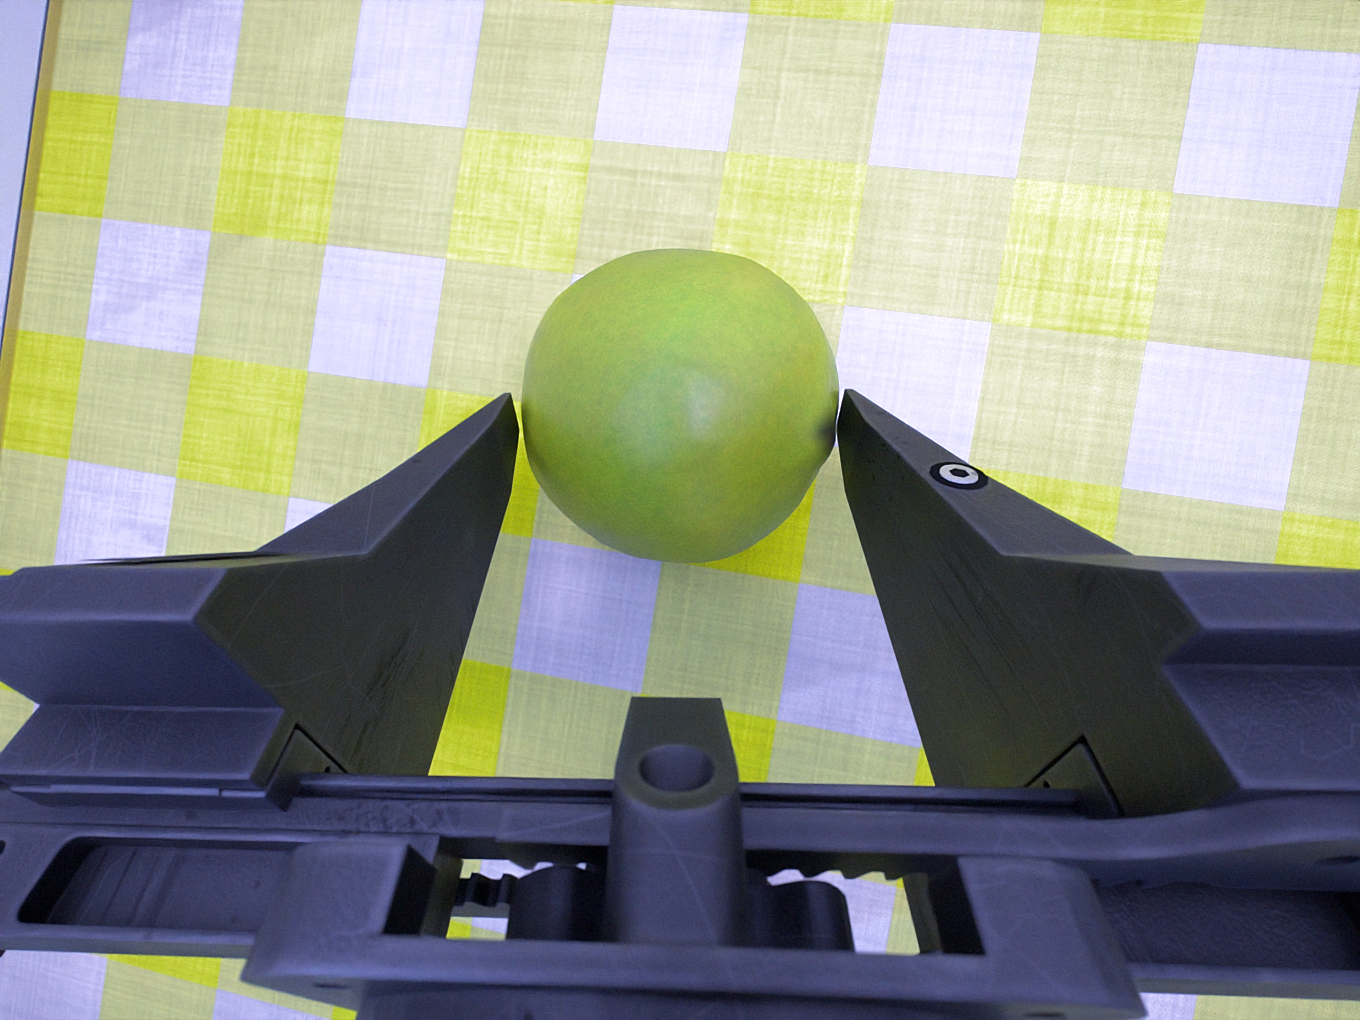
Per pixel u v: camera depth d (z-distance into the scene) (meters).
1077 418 0.153
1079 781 0.062
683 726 0.055
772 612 0.161
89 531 0.185
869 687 0.158
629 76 0.165
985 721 0.080
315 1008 0.176
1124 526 0.151
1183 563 0.060
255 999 0.179
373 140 0.174
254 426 0.178
